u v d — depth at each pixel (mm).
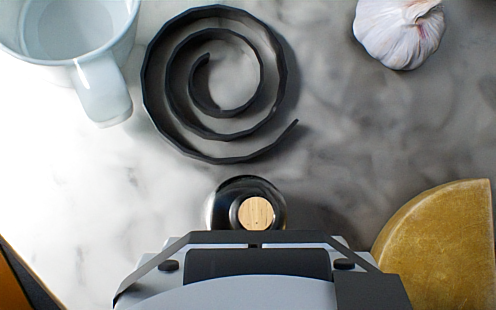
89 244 444
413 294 431
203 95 458
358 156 464
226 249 195
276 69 464
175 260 223
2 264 1297
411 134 468
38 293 1311
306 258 190
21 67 449
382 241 439
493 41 478
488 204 440
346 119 465
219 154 456
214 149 456
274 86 463
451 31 476
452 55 475
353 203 461
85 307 441
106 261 444
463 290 433
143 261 229
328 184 461
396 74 471
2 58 448
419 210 437
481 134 472
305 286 118
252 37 464
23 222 441
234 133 438
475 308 432
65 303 440
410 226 436
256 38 464
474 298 432
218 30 442
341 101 466
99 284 443
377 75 469
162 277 213
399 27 430
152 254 236
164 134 434
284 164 459
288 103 462
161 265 219
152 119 434
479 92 475
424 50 441
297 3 468
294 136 461
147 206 449
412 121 469
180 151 443
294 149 460
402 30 430
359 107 466
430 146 469
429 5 423
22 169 444
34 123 447
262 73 443
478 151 471
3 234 440
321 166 461
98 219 446
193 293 118
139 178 450
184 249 244
